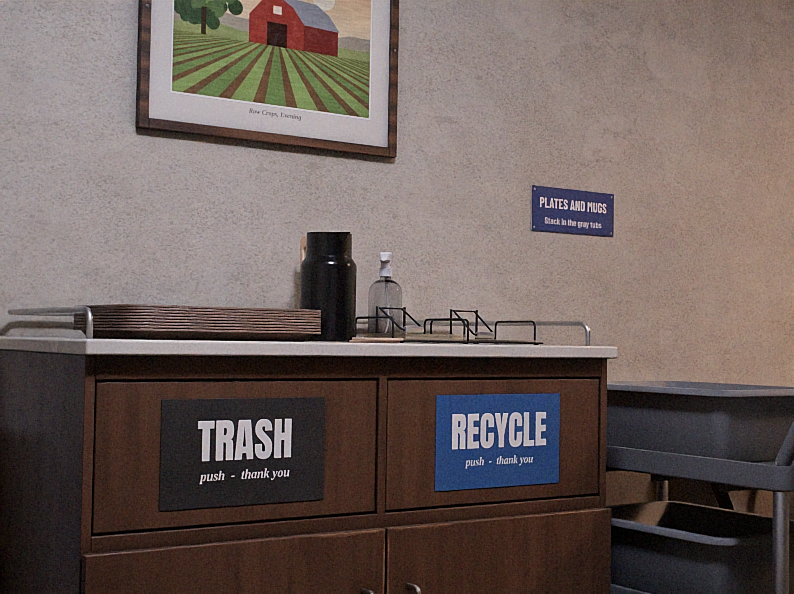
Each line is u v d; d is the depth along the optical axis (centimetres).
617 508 305.5
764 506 368.6
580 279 327.7
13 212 241.6
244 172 270.9
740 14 367.0
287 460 214.1
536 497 246.7
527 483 245.2
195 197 264.1
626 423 284.7
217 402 206.6
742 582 263.8
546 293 320.7
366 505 223.4
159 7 258.9
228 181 268.6
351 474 221.7
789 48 379.8
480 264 308.4
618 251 336.0
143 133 257.6
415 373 229.9
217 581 203.6
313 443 217.1
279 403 213.4
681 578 269.1
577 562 249.6
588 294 329.3
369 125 288.6
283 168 276.6
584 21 330.5
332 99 282.9
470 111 307.6
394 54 292.0
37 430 212.8
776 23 376.5
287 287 276.5
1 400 232.1
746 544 262.8
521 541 241.2
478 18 309.6
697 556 264.3
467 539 233.6
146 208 257.6
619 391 285.4
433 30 301.5
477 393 238.6
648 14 344.6
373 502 224.3
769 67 374.2
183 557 200.2
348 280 257.6
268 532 211.5
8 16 241.9
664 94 347.6
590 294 329.7
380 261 271.4
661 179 346.2
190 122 262.4
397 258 293.9
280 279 275.5
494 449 240.5
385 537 223.7
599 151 332.7
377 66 290.3
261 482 211.1
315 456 217.3
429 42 300.7
